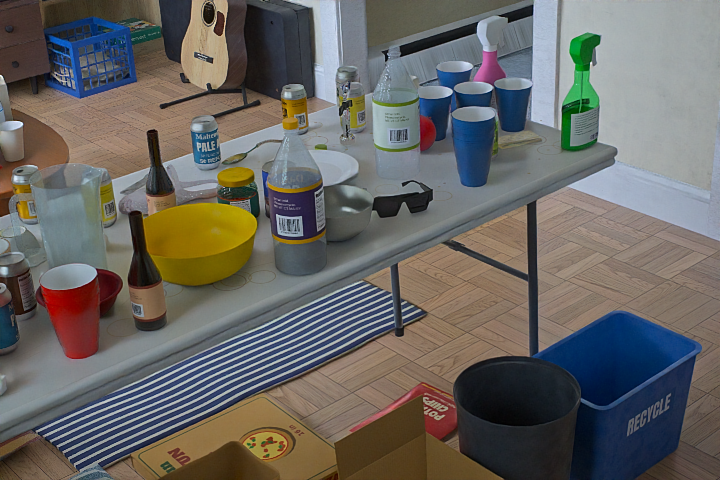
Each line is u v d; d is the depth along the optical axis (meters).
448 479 2.596
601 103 4.189
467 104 2.874
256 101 5.398
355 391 3.246
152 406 3.214
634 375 3.003
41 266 2.391
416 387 3.232
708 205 3.953
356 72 3.064
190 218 2.408
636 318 2.948
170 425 3.123
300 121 2.969
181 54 5.452
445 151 2.848
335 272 2.313
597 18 4.076
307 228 2.252
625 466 2.780
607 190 4.279
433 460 2.617
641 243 3.973
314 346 3.452
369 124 3.039
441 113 2.866
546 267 3.850
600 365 2.992
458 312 3.612
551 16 4.208
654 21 3.897
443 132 2.904
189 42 5.393
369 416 3.135
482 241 4.043
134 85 5.761
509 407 2.726
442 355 3.393
